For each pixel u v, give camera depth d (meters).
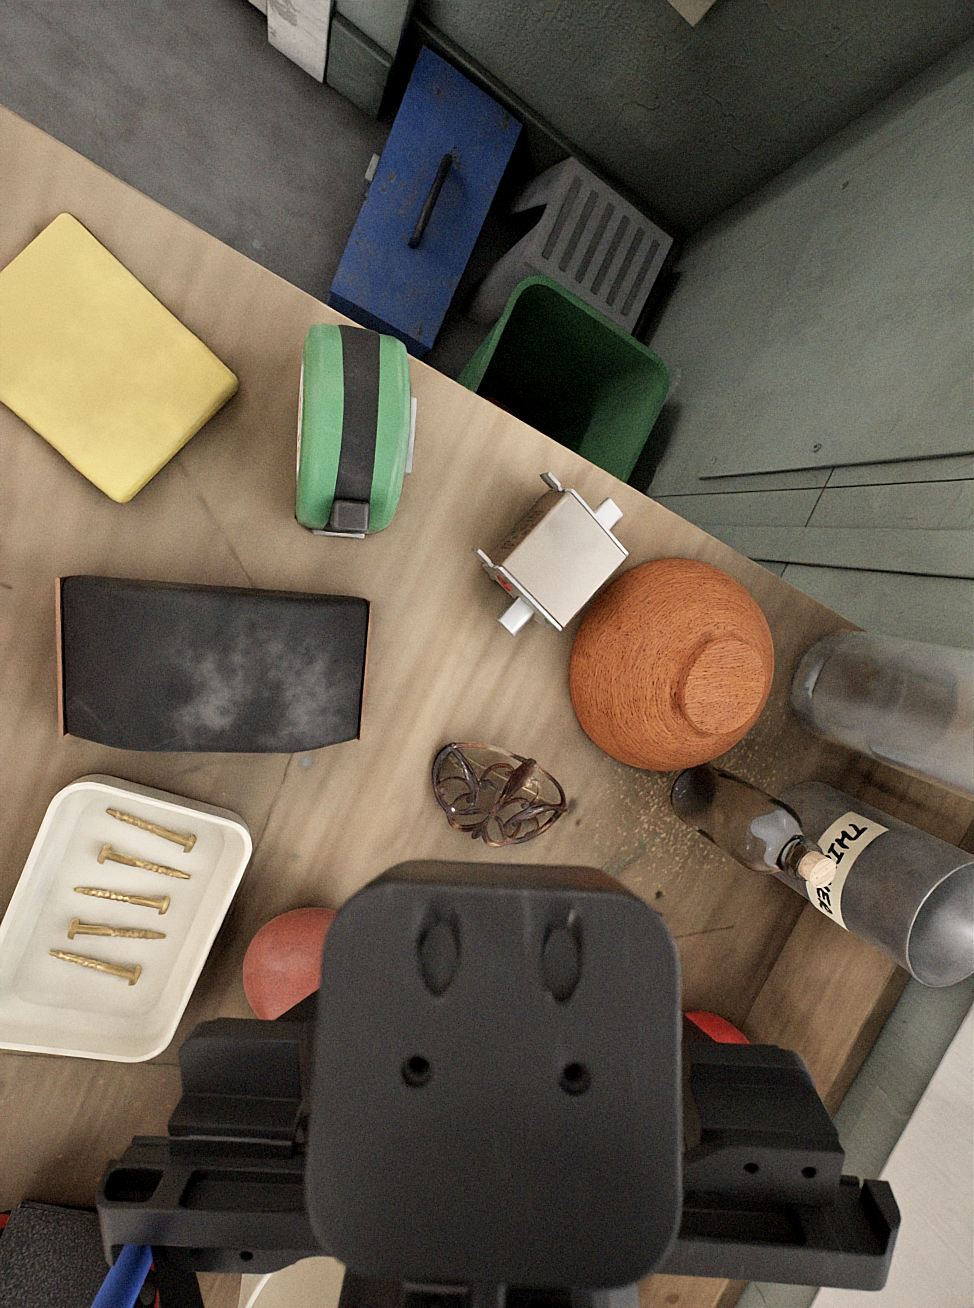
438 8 0.890
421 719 0.330
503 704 0.342
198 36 0.941
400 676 0.321
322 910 0.312
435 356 1.139
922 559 0.482
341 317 0.276
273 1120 0.148
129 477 0.253
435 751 0.336
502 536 0.321
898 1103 0.375
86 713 0.261
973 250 0.546
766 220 0.882
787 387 0.698
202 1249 0.149
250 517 0.284
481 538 0.318
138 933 0.304
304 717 0.277
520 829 0.363
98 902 0.298
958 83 0.650
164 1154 0.149
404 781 0.335
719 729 0.321
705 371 0.879
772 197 0.891
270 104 0.983
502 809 0.356
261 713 0.269
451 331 1.137
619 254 0.979
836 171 0.778
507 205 1.104
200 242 0.255
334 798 0.325
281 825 0.320
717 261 0.966
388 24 0.862
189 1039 0.150
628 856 0.390
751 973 0.447
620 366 0.873
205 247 0.256
